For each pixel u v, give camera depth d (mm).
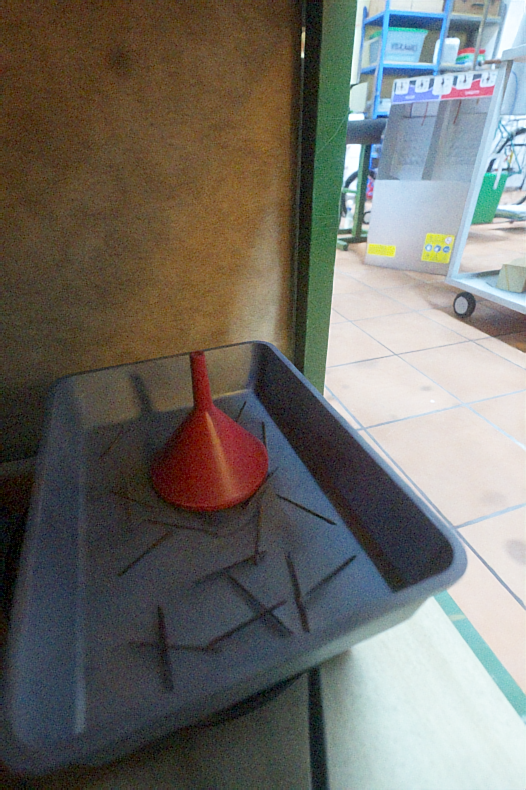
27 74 350
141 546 316
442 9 3984
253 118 423
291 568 293
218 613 270
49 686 205
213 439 344
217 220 467
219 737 287
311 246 481
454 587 584
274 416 466
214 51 383
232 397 502
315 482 373
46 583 239
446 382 1085
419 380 1097
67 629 247
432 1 3822
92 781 269
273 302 548
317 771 237
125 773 272
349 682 315
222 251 488
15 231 409
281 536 322
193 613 270
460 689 310
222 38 380
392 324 1443
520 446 853
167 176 426
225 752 280
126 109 385
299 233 501
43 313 460
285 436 433
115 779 269
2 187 386
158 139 406
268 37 390
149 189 427
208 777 269
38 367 492
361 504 325
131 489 370
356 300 1674
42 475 293
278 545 315
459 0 3847
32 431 535
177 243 466
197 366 320
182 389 477
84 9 340
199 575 294
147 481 378
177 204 444
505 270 1349
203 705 200
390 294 1733
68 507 322
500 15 4096
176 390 475
